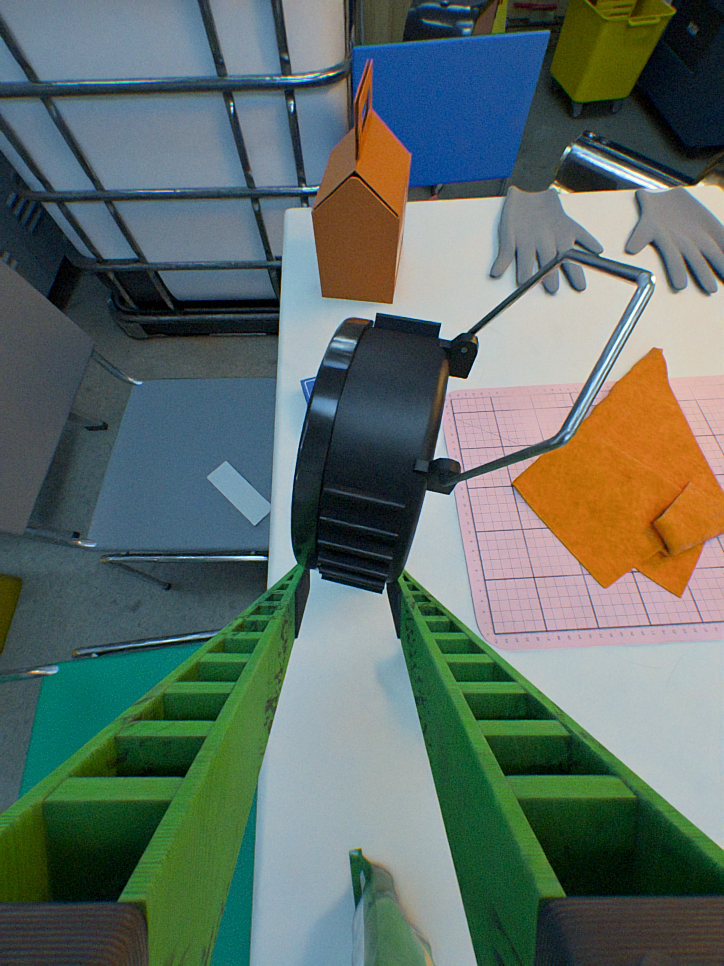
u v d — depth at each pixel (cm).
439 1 133.2
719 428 41.3
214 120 84.9
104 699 57.3
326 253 45.2
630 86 193.5
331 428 9.1
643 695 31.4
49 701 57.3
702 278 49.9
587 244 53.5
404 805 28.7
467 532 37.2
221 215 104.7
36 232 137.5
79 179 96.5
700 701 31.1
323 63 78.0
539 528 37.2
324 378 9.3
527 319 48.9
